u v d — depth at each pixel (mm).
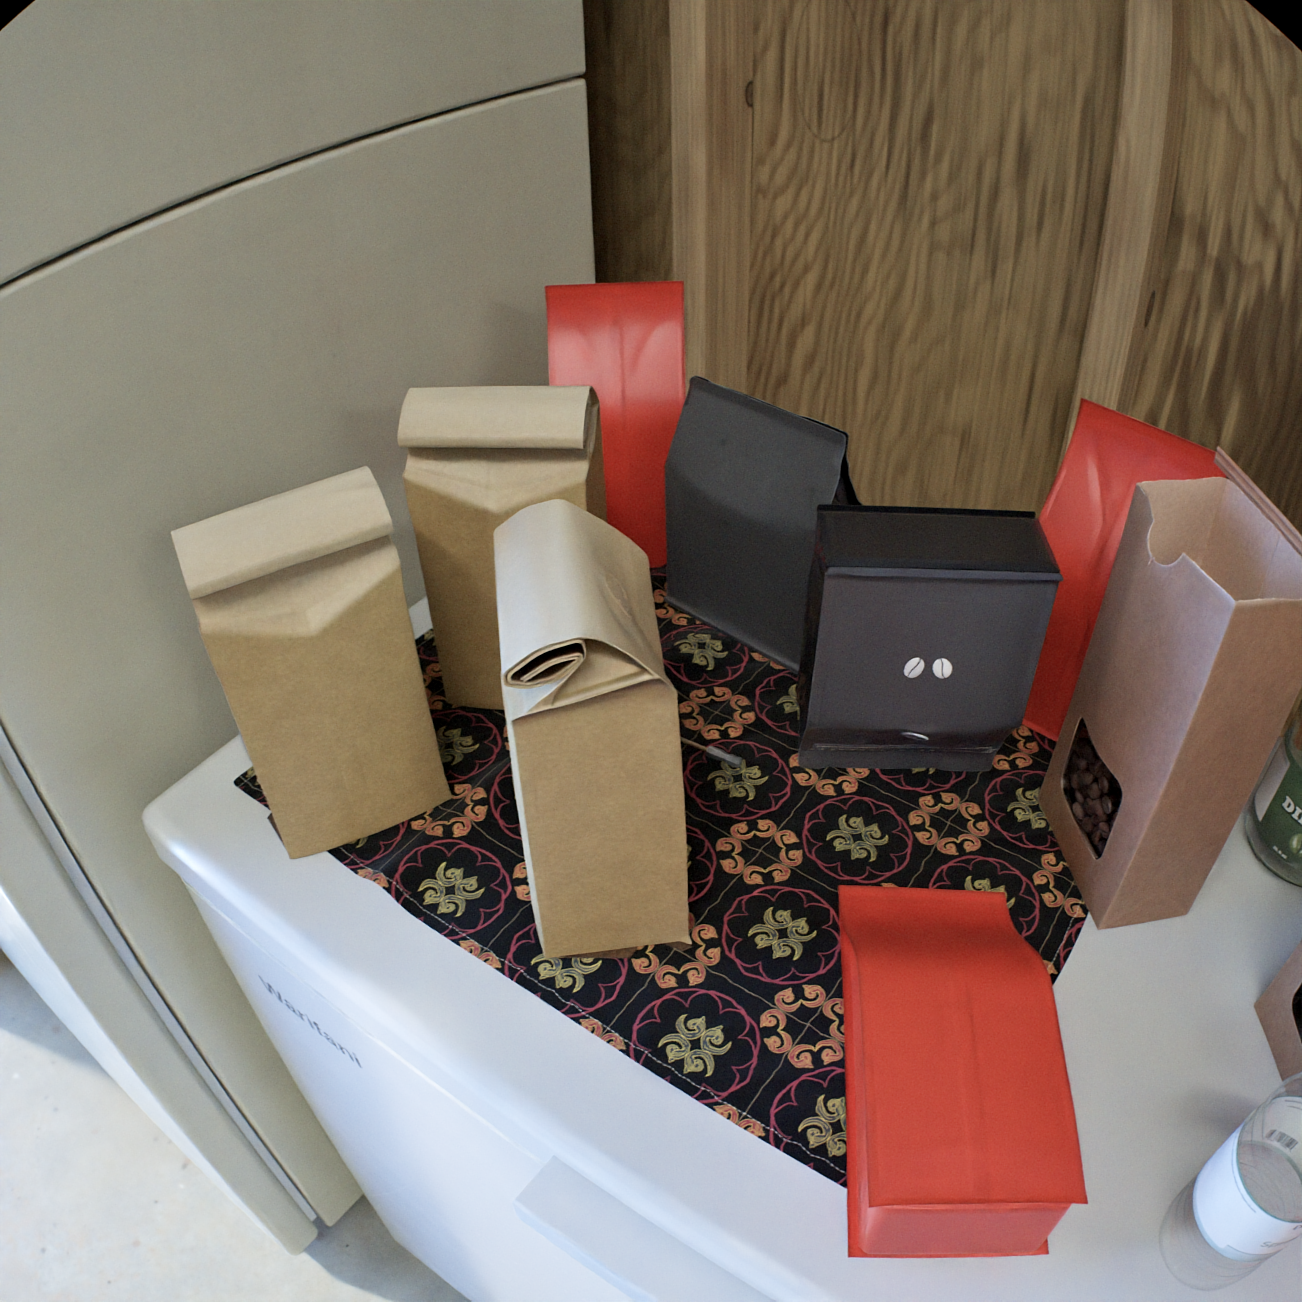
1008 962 527
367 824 661
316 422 757
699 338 1027
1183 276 779
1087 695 582
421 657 796
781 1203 492
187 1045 920
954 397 992
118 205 546
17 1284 1171
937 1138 448
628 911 582
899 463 1077
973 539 574
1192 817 535
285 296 683
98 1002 791
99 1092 1415
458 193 767
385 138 687
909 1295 453
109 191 536
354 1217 1296
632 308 763
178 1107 921
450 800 691
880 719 626
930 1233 441
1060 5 690
